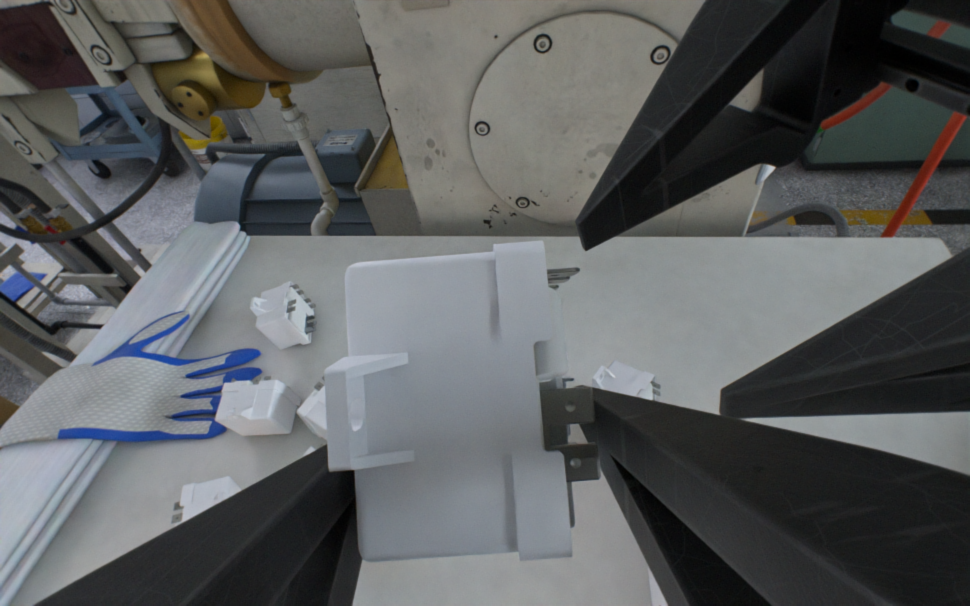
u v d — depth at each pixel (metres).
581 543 0.351
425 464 0.080
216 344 0.538
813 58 0.117
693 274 0.501
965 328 0.063
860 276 0.468
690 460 0.058
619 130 0.503
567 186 0.567
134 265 1.691
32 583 0.392
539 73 0.473
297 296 0.516
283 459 0.432
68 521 0.423
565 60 0.459
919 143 1.473
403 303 0.082
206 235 0.619
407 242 0.605
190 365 0.510
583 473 0.083
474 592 0.341
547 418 0.084
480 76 0.491
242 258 0.634
